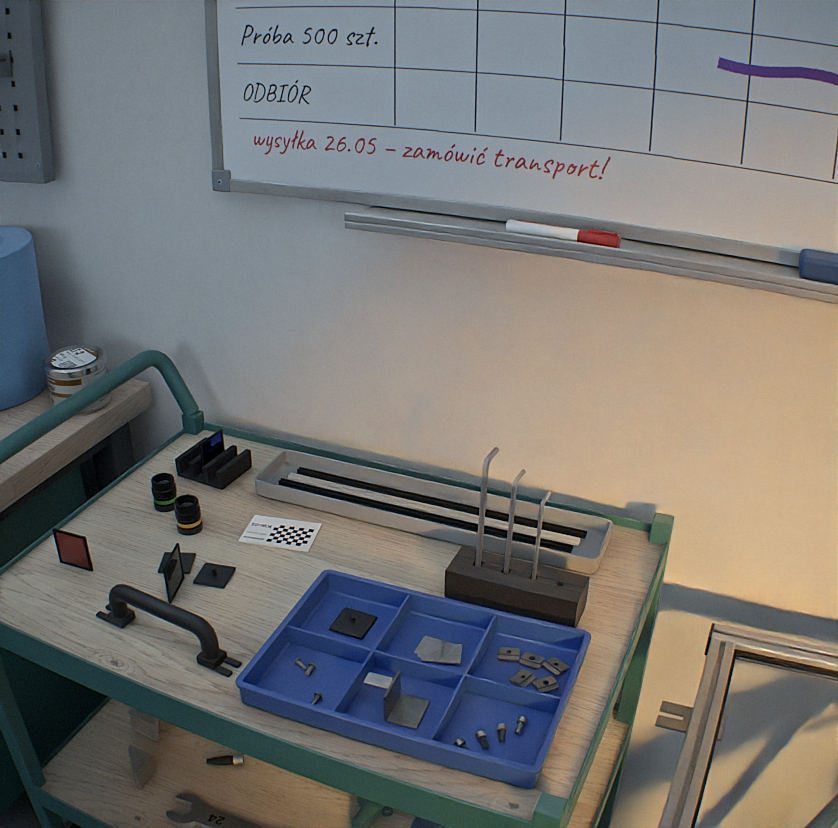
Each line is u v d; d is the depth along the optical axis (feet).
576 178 3.412
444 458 4.254
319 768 2.692
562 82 3.269
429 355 4.052
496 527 3.787
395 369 4.153
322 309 4.171
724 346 3.497
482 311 3.858
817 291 2.992
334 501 3.848
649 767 4.583
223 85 3.829
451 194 3.644
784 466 3.599
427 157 3.613
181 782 3.825
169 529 3.769
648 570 3.547
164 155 4.155
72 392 4.318
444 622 3.261
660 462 3.822
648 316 3.574
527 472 4.107
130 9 3.884
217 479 4.027
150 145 4.162
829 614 3.789
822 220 3.098
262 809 3.715
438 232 3.478
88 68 4.114
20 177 4.375
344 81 3.607
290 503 3.962
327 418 4.426
